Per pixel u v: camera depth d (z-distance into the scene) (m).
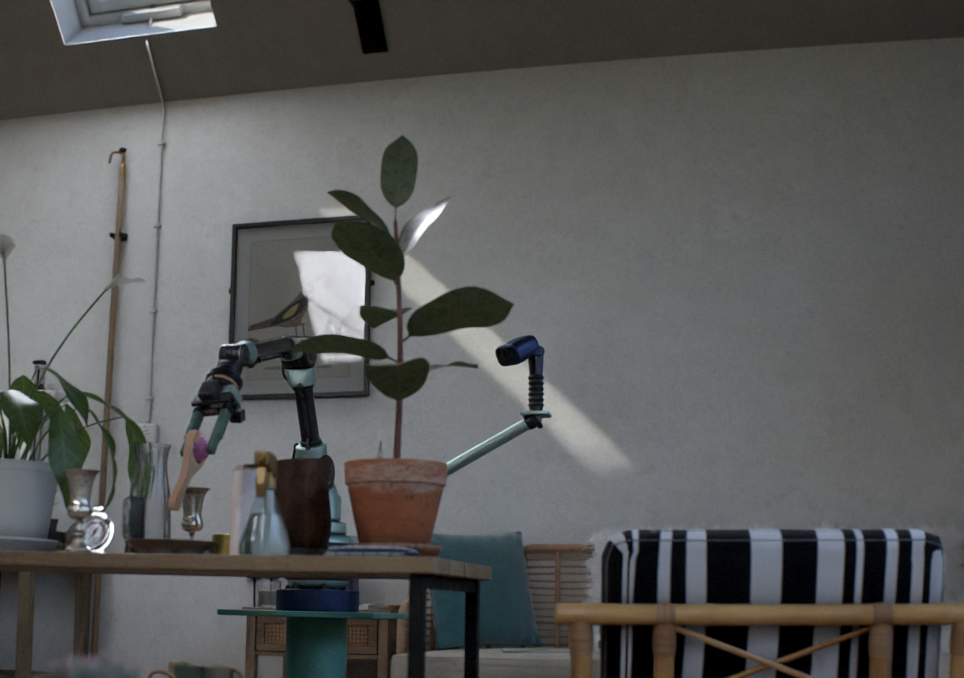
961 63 4.707
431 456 5.090
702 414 4.809
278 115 5.505
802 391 4.713
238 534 2.208
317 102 5.461
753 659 2.128
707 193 4.925
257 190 5.480
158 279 5.553
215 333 5.437
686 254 4.915
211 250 5.500
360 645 4.610
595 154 5.078
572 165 5.099
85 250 5.679
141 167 5.660
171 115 5.657
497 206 5.164
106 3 5.709
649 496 4.821
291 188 5.436
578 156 5.097
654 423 4.856
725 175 4.915
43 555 2.189
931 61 4.742
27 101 5.829
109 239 5.652
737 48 4.964
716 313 4.849
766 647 2.154
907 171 4.713
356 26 5.280
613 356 4.940
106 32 5.647
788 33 4.881
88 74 5.682
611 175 5.047
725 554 2.147
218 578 5.270
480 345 5.099
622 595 2.185
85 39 5.630
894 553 2.098
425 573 2.002
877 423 4.616
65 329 5.649
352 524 5.141
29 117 5.873
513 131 5.191
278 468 2.373
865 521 4.577
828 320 4.722
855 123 4.796
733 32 4.932
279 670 5.137
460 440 5.065
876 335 4.662
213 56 5.500
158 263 5.564
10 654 5.493
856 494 4.601
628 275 4.969
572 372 4.977
